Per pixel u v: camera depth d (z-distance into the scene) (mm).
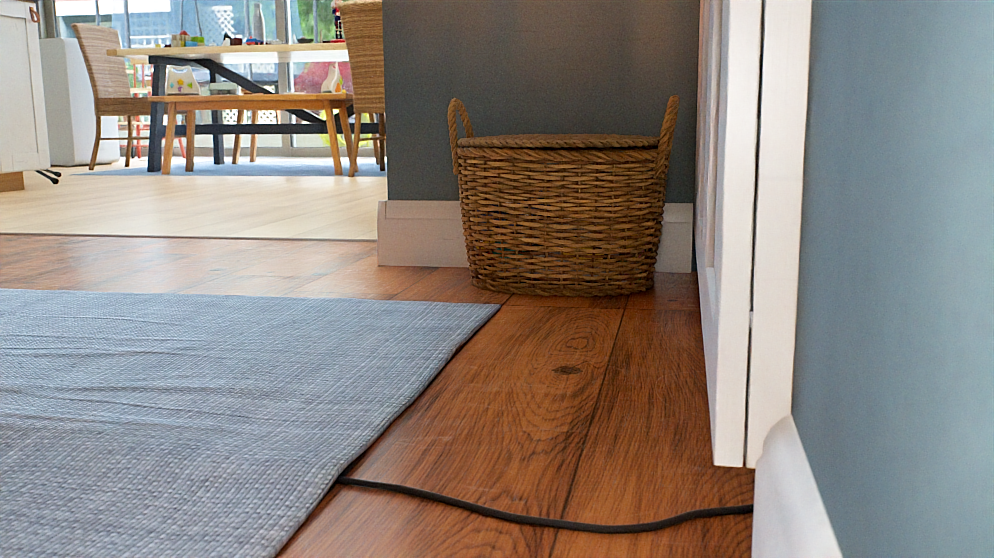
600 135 1688
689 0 1854
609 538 727
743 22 559
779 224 575
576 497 805
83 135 6406
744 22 559
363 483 828
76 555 698
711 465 875
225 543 706
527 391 1114
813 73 514
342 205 3458
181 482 829
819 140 485
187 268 2049
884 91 331
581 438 951
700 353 1282
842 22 423
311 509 773
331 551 710
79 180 5008
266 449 897
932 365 259
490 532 739
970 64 232
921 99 279
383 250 2060
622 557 696
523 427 986
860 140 373
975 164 226
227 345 1337
